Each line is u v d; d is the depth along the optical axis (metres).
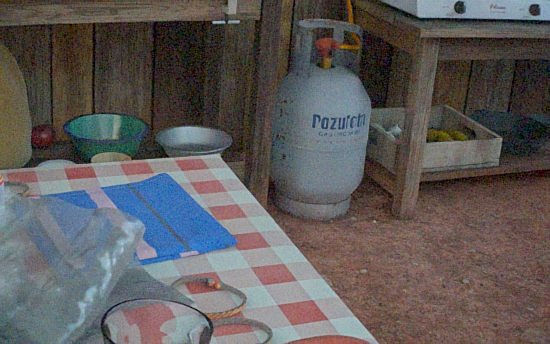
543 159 2.800
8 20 1.870
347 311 0.620
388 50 3.038
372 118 2.863
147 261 0.661
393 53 3.053
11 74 2.153
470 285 2.171
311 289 0.645
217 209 0.769
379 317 1.991
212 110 2.662
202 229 0.716
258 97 2.185
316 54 2.500
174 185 0.788
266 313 0.606
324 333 0.587
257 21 2.136
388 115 2.884
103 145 2.299
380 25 2.568
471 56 2.411
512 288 2.167
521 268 2.282
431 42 2.324
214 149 2.372
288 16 2.836
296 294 0.636
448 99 3.231
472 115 2.977
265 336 0.578
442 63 3.155
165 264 0.663
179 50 2.735
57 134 2.681
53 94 2.624
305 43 2.323
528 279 2.222
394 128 2.844
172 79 2.765
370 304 2.048
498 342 1.918
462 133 2.813
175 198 0.767
